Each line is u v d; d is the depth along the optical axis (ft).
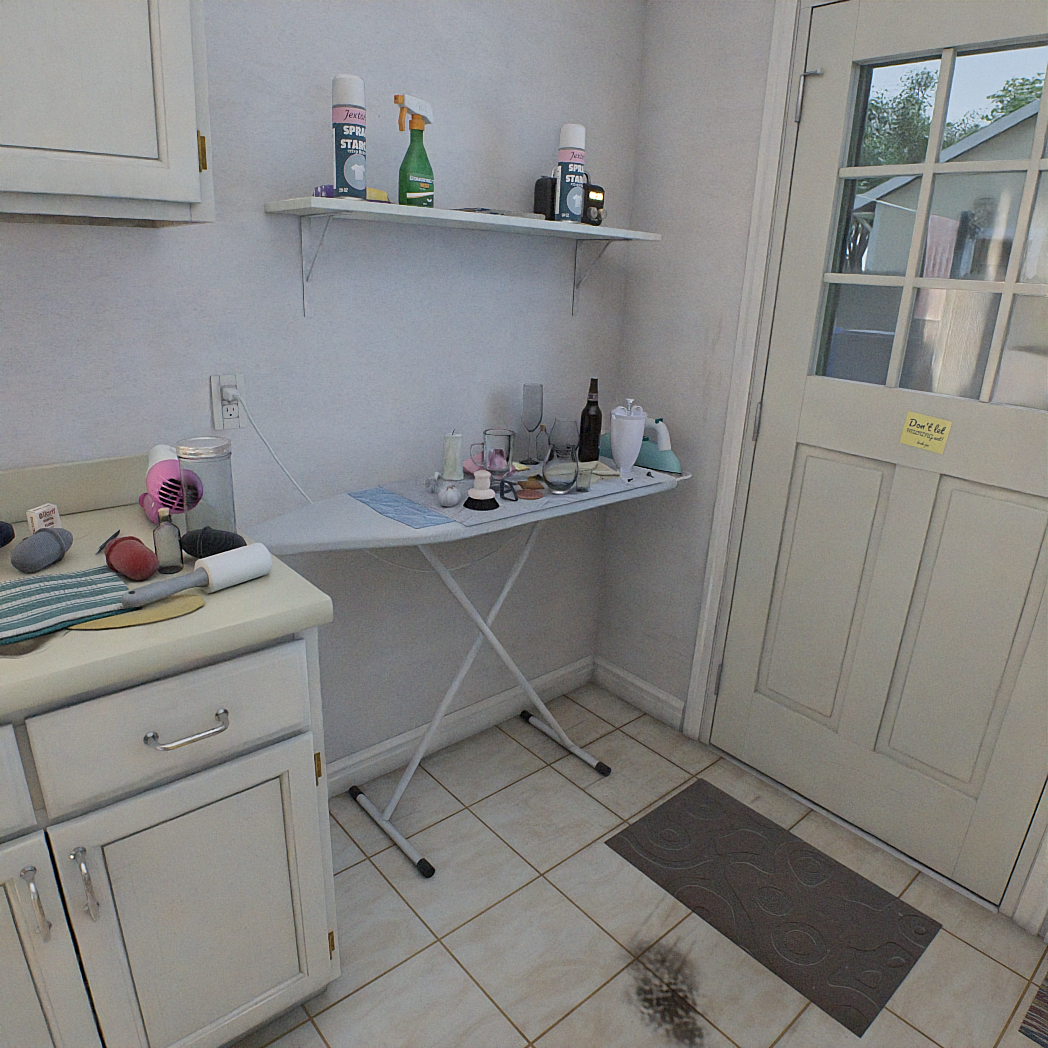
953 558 5.333
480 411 6.446
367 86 4.978
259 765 3.520
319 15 4.630
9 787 2.775
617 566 7.997
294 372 5.229
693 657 7.351
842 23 5.171
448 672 7.073
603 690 8.409
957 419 5.123
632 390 7.379
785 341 6.030
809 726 6.519
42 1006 3.127
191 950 3.572
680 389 6.926
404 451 6.040
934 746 5.684
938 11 4.682
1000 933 5.257
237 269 4.768
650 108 6.576
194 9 3.338
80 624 3.076
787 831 6.276
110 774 3.037
